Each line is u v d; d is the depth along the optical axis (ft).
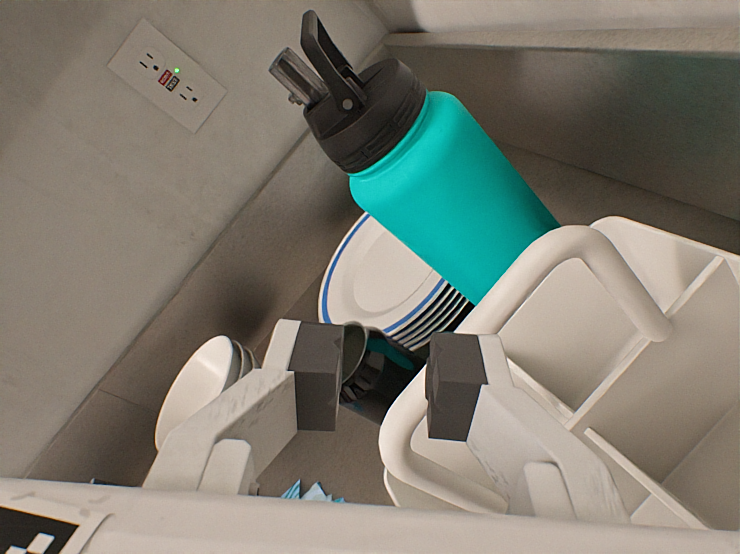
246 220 2.083
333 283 1.846
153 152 1.915
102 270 2.056
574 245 0.532
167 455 0.234
